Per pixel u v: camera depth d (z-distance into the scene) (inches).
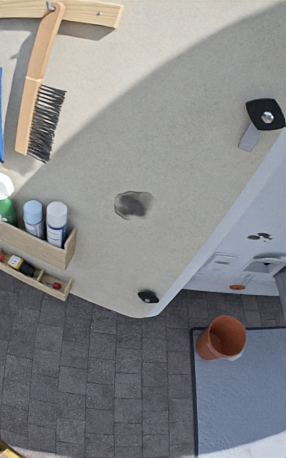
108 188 20.80
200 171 17.65
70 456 35.60
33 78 13.31
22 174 21.98
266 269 54.97
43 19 10.38
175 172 18.23
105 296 34.75
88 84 14.74
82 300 61.87
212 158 16.69
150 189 19.87
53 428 39.17
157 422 46.68
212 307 71.57
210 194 18.81
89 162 19.36
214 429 47.65
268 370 61.92
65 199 22.95
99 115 16.29
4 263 33.40
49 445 35.93
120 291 32.53
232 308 73.18
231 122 14.53
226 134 15.20
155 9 10.45
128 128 16.58
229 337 62.08
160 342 60.69
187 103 14.40
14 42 12.78
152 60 12.87
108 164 19.10
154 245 24.41
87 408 44.92
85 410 44.49
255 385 58.02
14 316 53.04
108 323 60.14
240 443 45.48
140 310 35.18
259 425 49.72
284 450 44.19
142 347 58.58
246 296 77.50
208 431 47.06
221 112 14.25
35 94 14.10
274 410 53.37
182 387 54.08
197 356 60.50
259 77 11.99
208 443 44.72
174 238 23.07
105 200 21.83
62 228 23.28
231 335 61.60
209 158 16.75
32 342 50.79
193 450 42.98
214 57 11.90
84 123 16.97
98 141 17.82
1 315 51.87
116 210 22.36
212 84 13.13
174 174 18.37
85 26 11.76
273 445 45.42
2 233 25.35
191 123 15.30
